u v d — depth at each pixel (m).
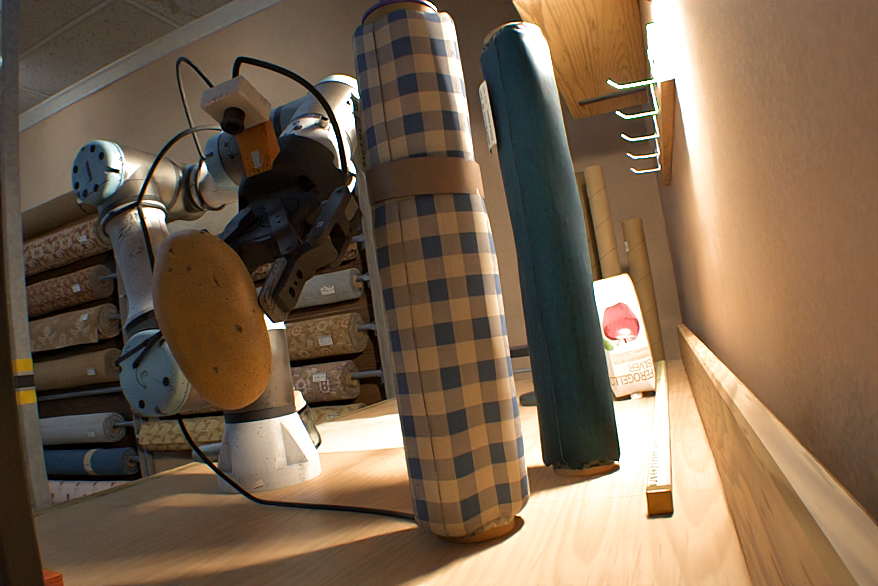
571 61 1.147
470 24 2.540
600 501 0.445
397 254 0.409
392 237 0.411
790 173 0.232
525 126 0.545
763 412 0.253
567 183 0.545
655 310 1.624
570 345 0.524
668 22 0.574
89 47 3.078
